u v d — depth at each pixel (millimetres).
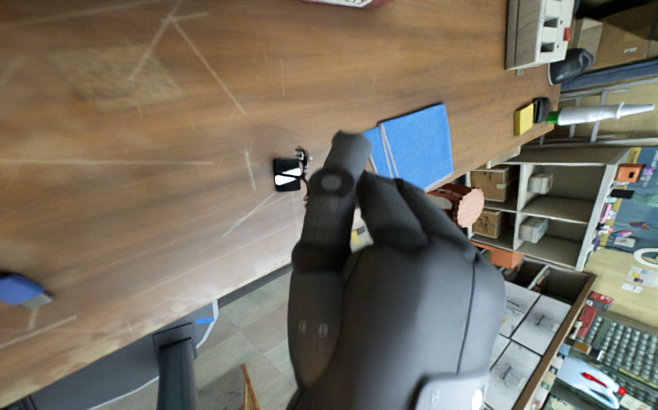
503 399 1255
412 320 56
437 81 353
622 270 1752
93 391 643
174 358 672
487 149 504
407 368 54
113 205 177
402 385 53
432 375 56
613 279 1829
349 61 259
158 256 203
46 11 137
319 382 59
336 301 65
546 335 1524
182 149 193
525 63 428
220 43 189
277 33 211
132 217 186
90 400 645
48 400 592
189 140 194
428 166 389
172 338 721
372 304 59
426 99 349
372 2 235
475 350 65
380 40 275
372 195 86
